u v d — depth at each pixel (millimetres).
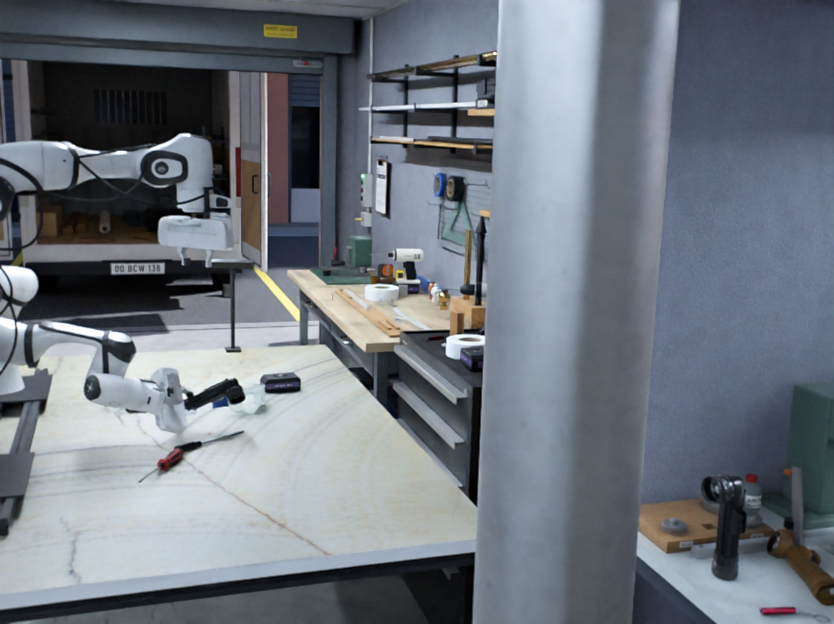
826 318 2126
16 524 2086
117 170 2308
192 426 2784
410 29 4937
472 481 2798
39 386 2988
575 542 204
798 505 1865
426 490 2345
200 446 2615
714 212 1986
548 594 207
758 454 2144
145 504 2212
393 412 4161
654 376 2021
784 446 2161
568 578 206
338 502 2254
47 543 1998
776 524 2009
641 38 186
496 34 3803
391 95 5327
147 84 10661
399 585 3481
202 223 2312
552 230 193
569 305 194
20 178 2115
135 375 3320
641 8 184
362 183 5793
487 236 3898
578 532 204
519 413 203
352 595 3397
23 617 1816
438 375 3021
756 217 2019
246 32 5648
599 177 189
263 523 2125
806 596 1699
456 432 2894
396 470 2475
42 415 2848
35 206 8855
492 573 215
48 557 1935
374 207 5772
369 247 4936
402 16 5071
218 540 2032
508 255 200
